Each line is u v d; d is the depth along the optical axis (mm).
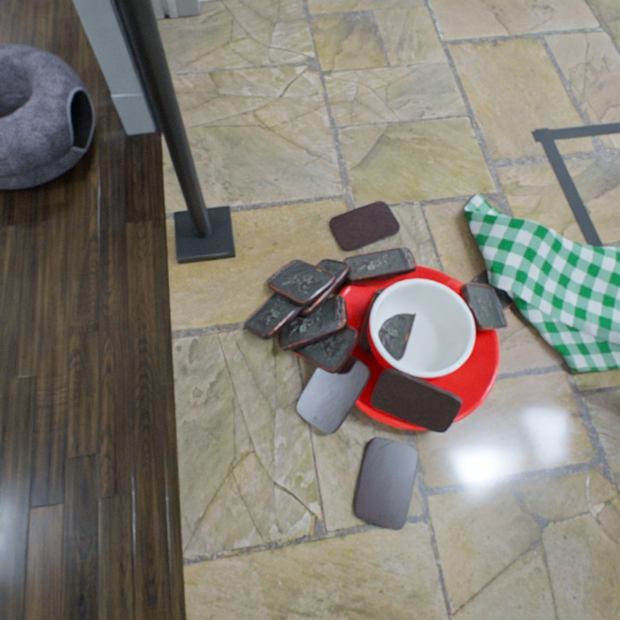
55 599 1139
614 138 591
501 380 463
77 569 1166
